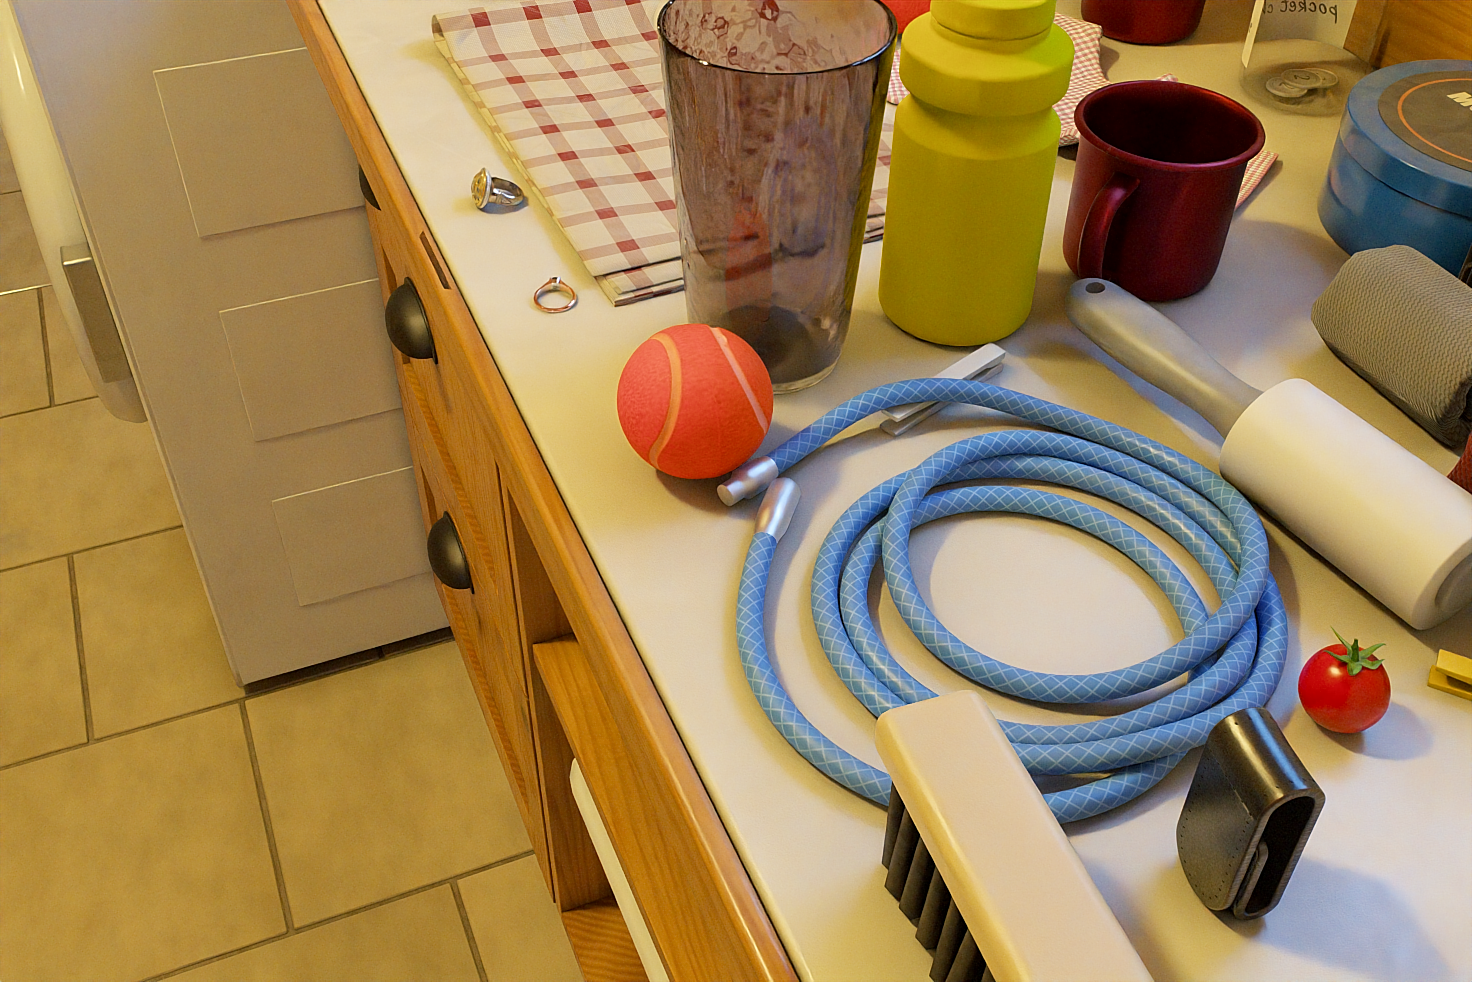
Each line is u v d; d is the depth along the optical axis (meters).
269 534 1.550
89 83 1.189
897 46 0.935
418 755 1.627
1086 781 0.501
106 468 1.983
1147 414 0.654
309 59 1.247
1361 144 0.729
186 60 1.208
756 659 0.527
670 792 0.499
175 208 1.284
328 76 0.924
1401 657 0.546
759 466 0.602
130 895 1.488
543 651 1.097
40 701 1.677
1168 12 0.924
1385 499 0.542
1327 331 0.667
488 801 1.582
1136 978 0.371
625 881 1.070
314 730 1.651
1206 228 0.693
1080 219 0.714
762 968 0.446
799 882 0.469
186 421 1.423
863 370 0.675
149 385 1.383
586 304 0.712
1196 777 0.453
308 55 1.245
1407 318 0.631
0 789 1.584
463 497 1.257
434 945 1.451
